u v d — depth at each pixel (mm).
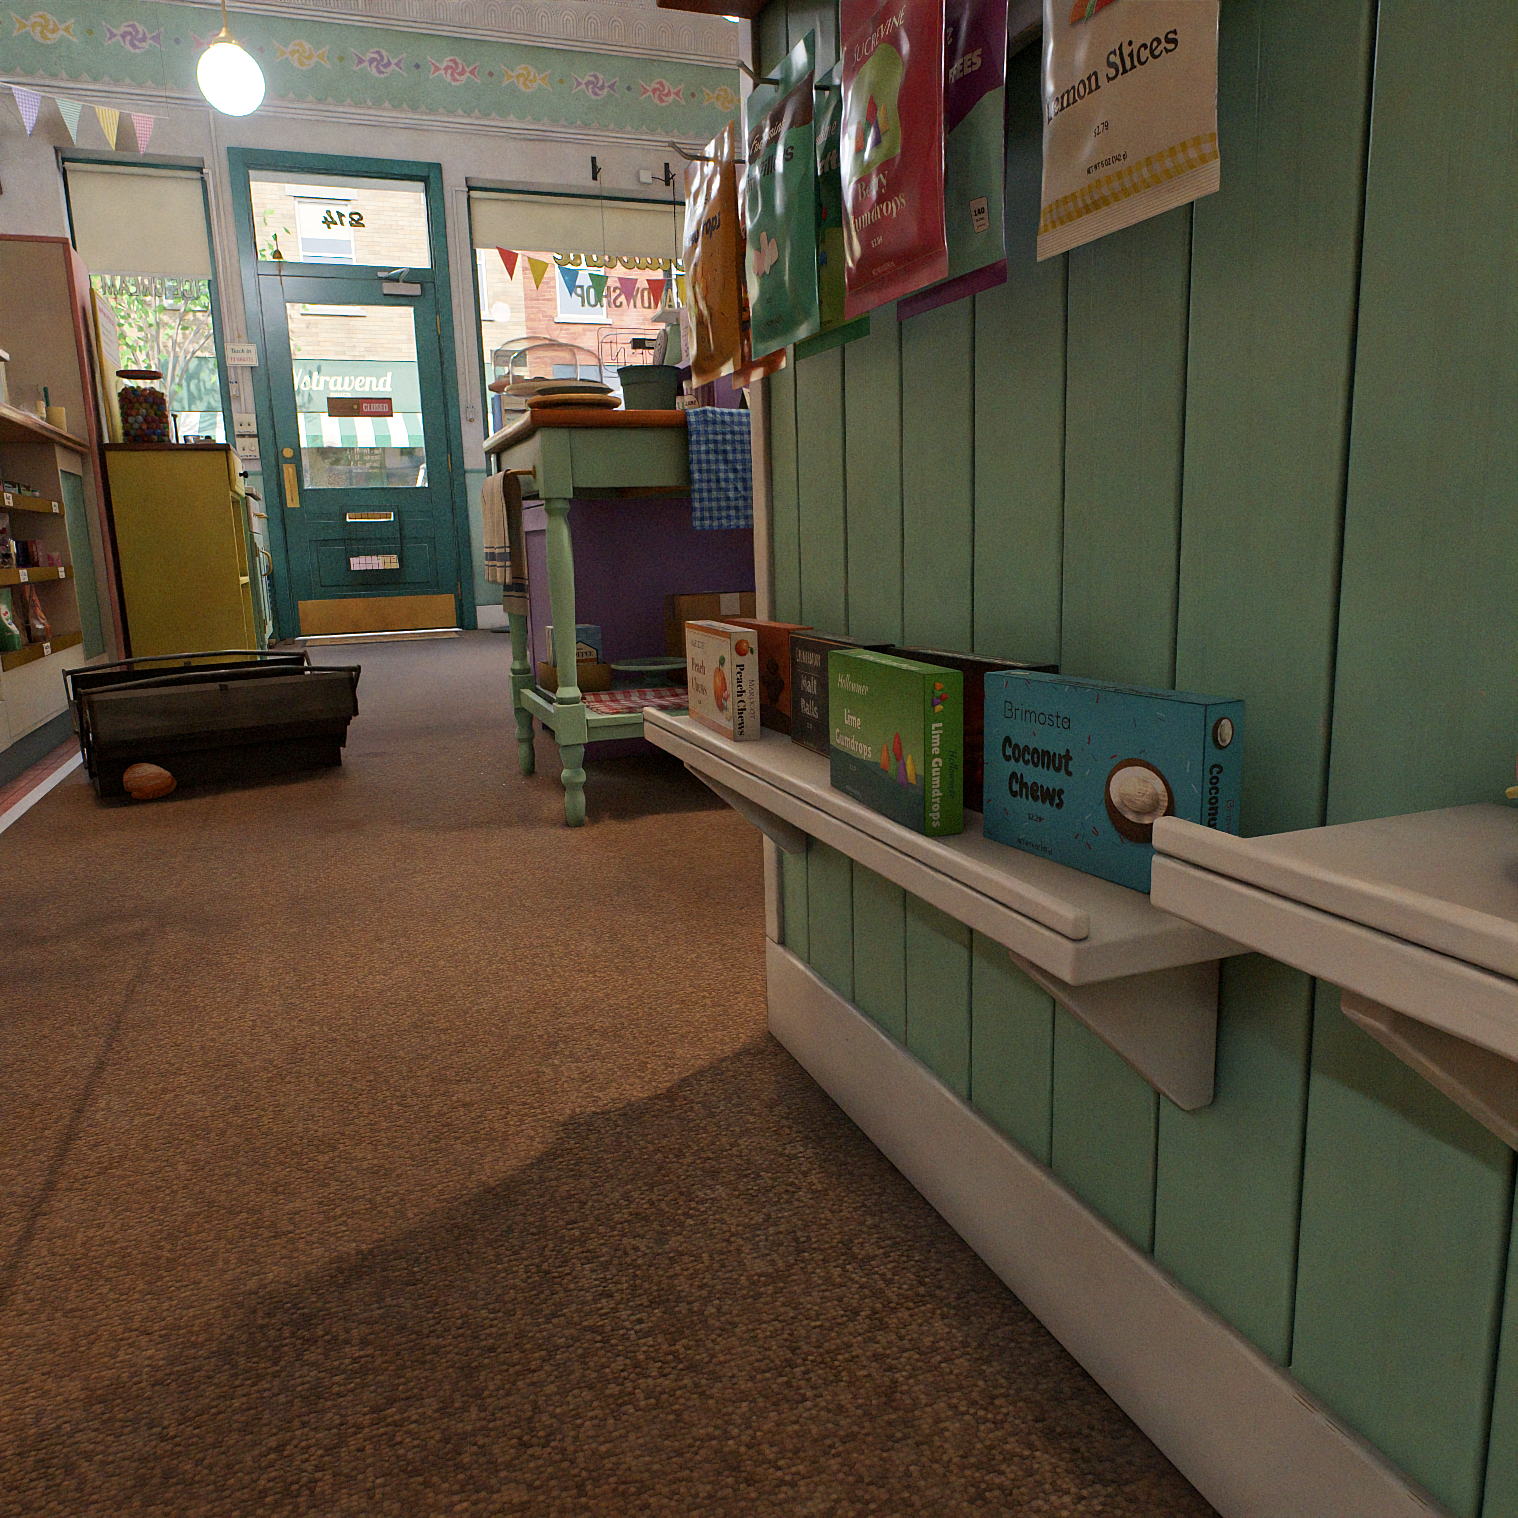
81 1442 689
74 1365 755
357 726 3462
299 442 6833
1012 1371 722
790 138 754
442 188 6864
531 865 1898
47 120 6148
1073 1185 725
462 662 5282
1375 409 468
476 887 1785
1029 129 666
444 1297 811
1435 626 451
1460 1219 466
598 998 1335
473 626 7346
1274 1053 553
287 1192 951
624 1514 625
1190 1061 579
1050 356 668
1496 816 409
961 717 625
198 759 2649
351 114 6627
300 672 3087
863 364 892
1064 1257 728
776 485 1083
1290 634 519
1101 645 648
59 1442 690
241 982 1421
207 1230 901
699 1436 678
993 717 609
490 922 1617
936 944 868
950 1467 650
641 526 2744
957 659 687
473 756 2903
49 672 3100
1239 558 544
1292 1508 559
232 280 6574
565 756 2115
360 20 6574
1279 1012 547
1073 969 468
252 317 6624
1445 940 279
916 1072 902
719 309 919
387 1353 757
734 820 2156
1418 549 455
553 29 6921
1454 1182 467
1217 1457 608
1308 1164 540
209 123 6409
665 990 1352
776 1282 816
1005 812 608
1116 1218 686
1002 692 600
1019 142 676
